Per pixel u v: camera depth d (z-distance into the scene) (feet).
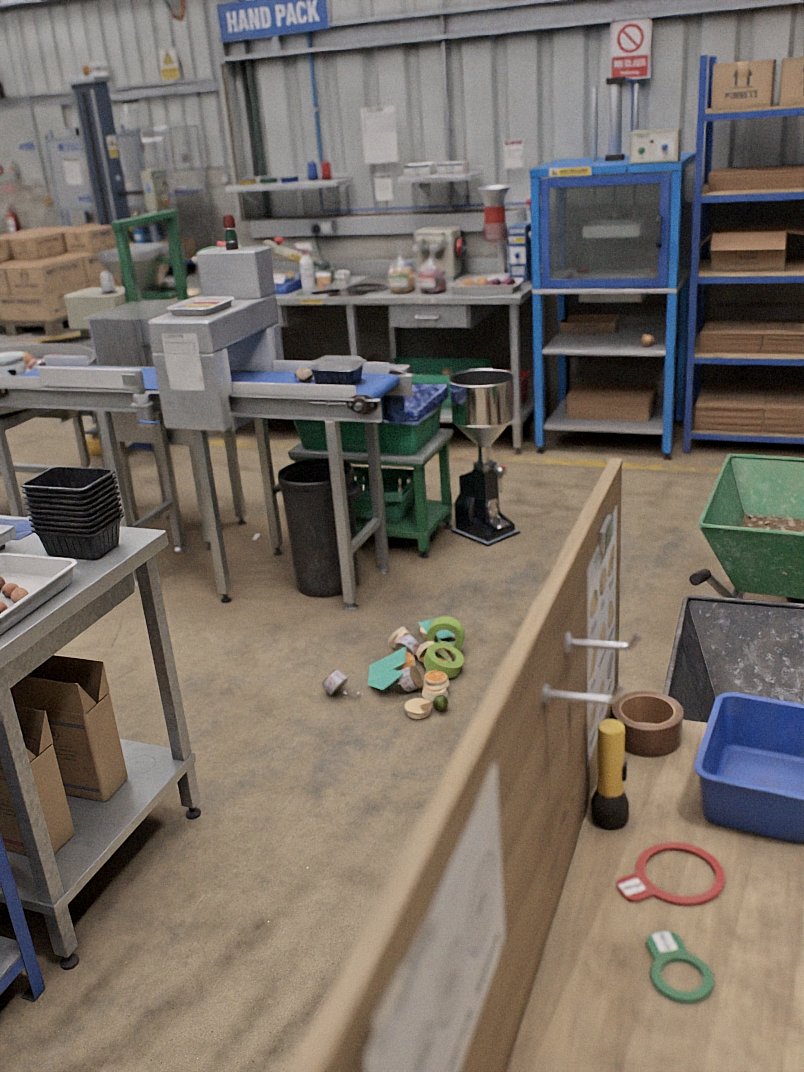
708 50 16.298
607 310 18.342
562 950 3.737
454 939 2.549
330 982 7.338
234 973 7.480
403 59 18.071
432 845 2.318
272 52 18.685
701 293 17.567
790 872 4.017
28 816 7.037
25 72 42.881
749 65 14.763
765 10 15.800
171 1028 7.068
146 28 40.164
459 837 2.525
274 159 19.695
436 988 2.432
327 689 10.800
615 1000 3.516
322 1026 1.878
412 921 2.220
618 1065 3.282
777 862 4.073
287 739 10.215
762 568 9.805
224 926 7.921
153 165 39.154
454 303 16.938
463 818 2.547
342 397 12.178
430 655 11.014
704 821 4.329
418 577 13.462
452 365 19.228
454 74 17.944
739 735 4.755
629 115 17.100
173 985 7.418
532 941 3.513
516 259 17.416
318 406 11.846
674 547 13.743
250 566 14.176
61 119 42.936
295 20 18.286
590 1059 3.310
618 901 3.941
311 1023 7.021
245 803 9.316
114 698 11.189
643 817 4.381
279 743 10.160
